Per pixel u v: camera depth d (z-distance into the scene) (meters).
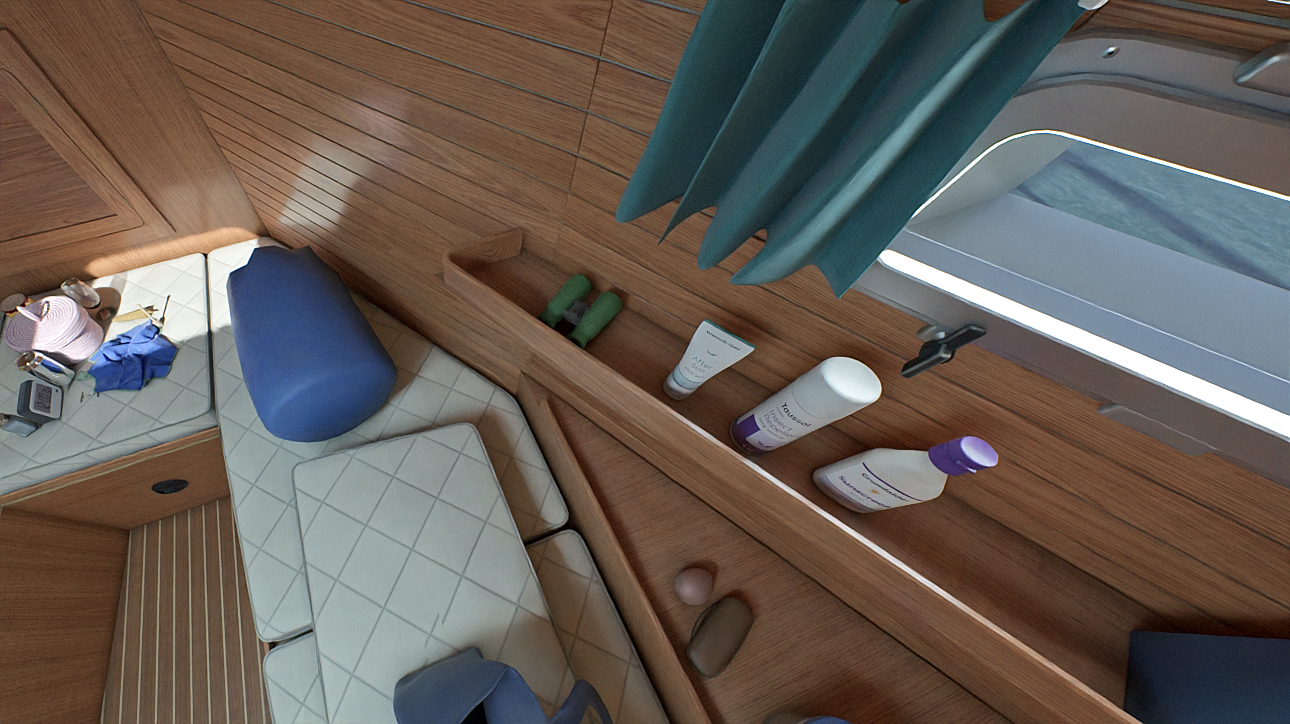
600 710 0.687
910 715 0.700
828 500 0.493
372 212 0.962
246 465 1.089
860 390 0.385
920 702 0.708
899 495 0.423
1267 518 0.328
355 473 0.943
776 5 0.285
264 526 1.009
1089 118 0.247
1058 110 0.252
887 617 0.734
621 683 0.834
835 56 0.252
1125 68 0.236
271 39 0.743
